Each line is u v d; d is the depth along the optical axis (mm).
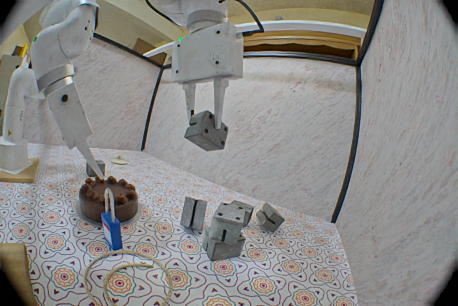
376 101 280
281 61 582
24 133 265
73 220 167
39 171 212
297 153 539
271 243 302
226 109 695
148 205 347
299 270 210
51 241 92
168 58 1972
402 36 103
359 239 217
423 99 89
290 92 562
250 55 635
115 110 756
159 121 927
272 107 595
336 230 378
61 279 55
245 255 250
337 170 462
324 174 485
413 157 116
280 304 133
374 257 134
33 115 303
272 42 986
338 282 160
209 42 208
